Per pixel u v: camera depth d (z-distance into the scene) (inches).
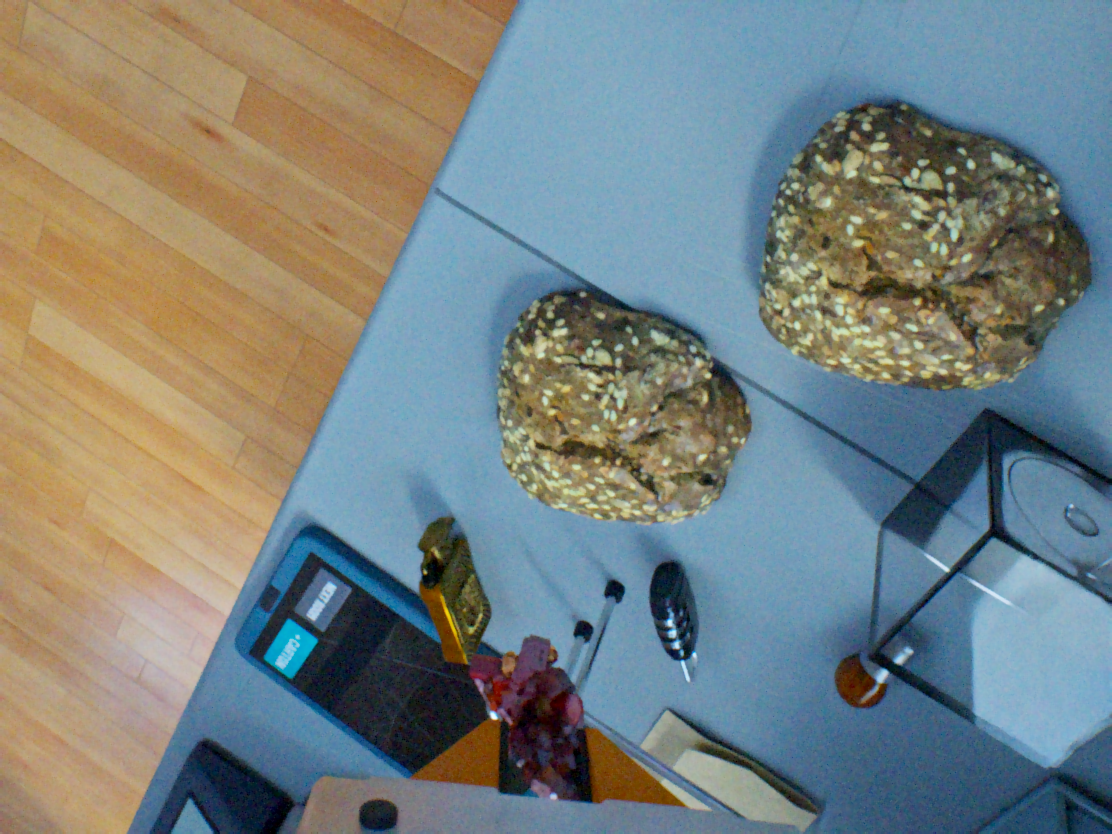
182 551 74.81
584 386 18.66
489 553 22.76
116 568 78.29
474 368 20.97
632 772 8.65
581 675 19.87
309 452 23.59
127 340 68.45
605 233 18.79
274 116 57.58
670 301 18.86
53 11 60.14
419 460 22.44
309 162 57.94
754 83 16.82
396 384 21.84
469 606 22.25
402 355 21.49
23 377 73.56
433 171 55.38
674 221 18.23
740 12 16.46
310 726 27.33
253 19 55.65
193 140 60.19
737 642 21.32
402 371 21.65
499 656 23.78
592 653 20.31
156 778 30.96
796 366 18.48
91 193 64.55
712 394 18.62
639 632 22.13
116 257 65.91
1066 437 17.26
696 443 18.53
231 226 61.66
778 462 19.36
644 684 22.65
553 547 22.06
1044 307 15.56
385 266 58.86
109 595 79.90
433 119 54.17
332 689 25.68
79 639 83.57
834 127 16.07
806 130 16.81
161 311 66.35
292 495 24.27
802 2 16.08
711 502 19.38
